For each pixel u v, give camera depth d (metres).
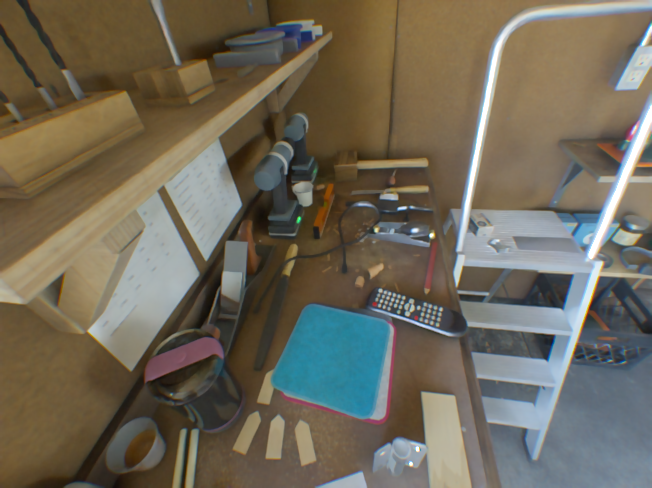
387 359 0.506
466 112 0.995
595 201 1.129
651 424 1.100
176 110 0.308
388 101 1.013
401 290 0.625
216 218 0.663
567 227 1.106
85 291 0.271
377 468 0.385
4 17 0.279
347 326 0.561
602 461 1.030
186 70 0.310
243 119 0.770
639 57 0.789
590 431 1.100
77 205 0.166
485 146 1.060
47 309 0.303
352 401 0.457
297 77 0.857
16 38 0.289
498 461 1.055
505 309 0.868
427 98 0.986
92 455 0.384
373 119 1.062
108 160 0.215
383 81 0.974
